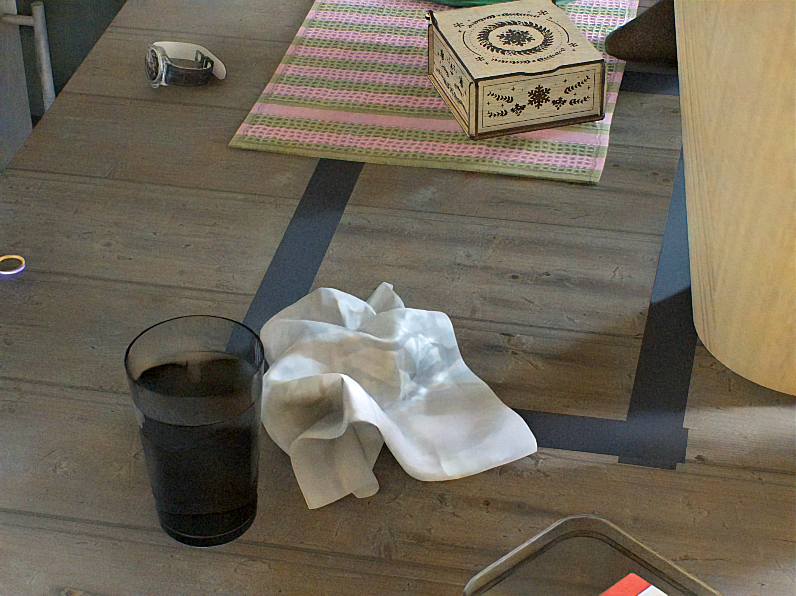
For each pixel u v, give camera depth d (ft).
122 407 4.136
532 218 4.748
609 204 4.798
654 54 5.301
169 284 4.524
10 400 4.160
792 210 3.836
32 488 3.917
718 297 4.140
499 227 4.715
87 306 4.452
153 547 3.766
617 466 3.957
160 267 4.584
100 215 4.779
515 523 3.814
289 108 5.204
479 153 4.996
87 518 3.839
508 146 5.024
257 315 4.414
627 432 4.047
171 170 4.956
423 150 5.011
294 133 5.091
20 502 3.881
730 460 3.969
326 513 3.844
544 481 3.919
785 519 3.816
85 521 3.831
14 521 3.833
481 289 4.494
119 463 3.980
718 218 4.005
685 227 4.706
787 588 3.653
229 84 5.338
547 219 4.743
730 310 4.121
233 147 5.050
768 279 3.981
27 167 4.975
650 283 4.508
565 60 5.032
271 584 3.676
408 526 3.810
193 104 5.245
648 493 3.885
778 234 3.893
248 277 4.545
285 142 5.053
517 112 5.051
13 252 4.644
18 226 4.740
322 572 3.702
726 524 3.806
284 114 5.177
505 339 4.328
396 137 5.069
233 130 5.125
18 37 6.476
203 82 5.288
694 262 4.214
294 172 4.942
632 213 4.763
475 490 3.898
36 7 6.264
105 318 4.411
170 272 4.565
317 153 5.003
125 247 4.657
